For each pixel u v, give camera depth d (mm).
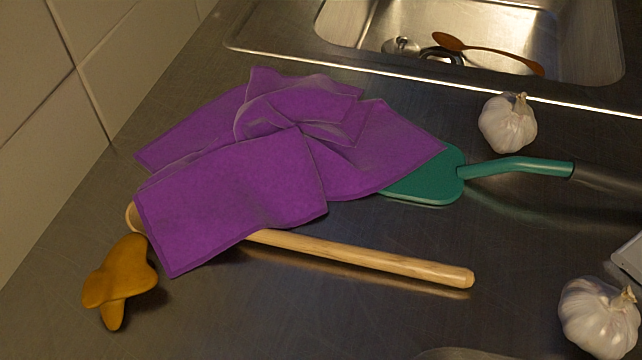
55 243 447
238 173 463
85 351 383
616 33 634
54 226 458
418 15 964
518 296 406
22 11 388
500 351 378
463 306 402
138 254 413
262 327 394
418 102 554
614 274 416
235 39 631
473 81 569
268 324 396
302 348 383
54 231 455
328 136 497
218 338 389
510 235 443
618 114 537
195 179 454
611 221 450
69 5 434
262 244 442
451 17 958
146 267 407
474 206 464
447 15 962
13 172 413
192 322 398
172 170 470
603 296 354
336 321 396
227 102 558
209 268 428
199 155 495
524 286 412
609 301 351
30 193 436
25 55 400
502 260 428
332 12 726
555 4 949
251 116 480
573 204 463
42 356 381
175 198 449
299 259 432
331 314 400
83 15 454
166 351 383
